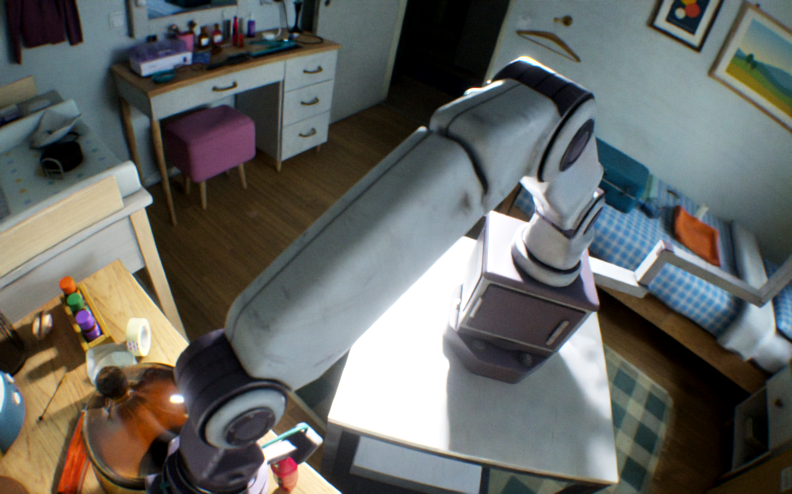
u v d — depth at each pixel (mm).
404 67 4148
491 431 620
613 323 1975
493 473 1304
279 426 1294
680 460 1427
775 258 1883
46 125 737
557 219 422
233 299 1627
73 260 611
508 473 1311
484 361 665
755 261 1635
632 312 2068
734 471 1245
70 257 603
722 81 1671
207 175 1805
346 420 591
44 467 361
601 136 2325
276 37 1965
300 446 276
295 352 172
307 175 2353
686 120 1929
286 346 166
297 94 2019
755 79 1542
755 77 1537
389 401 629
